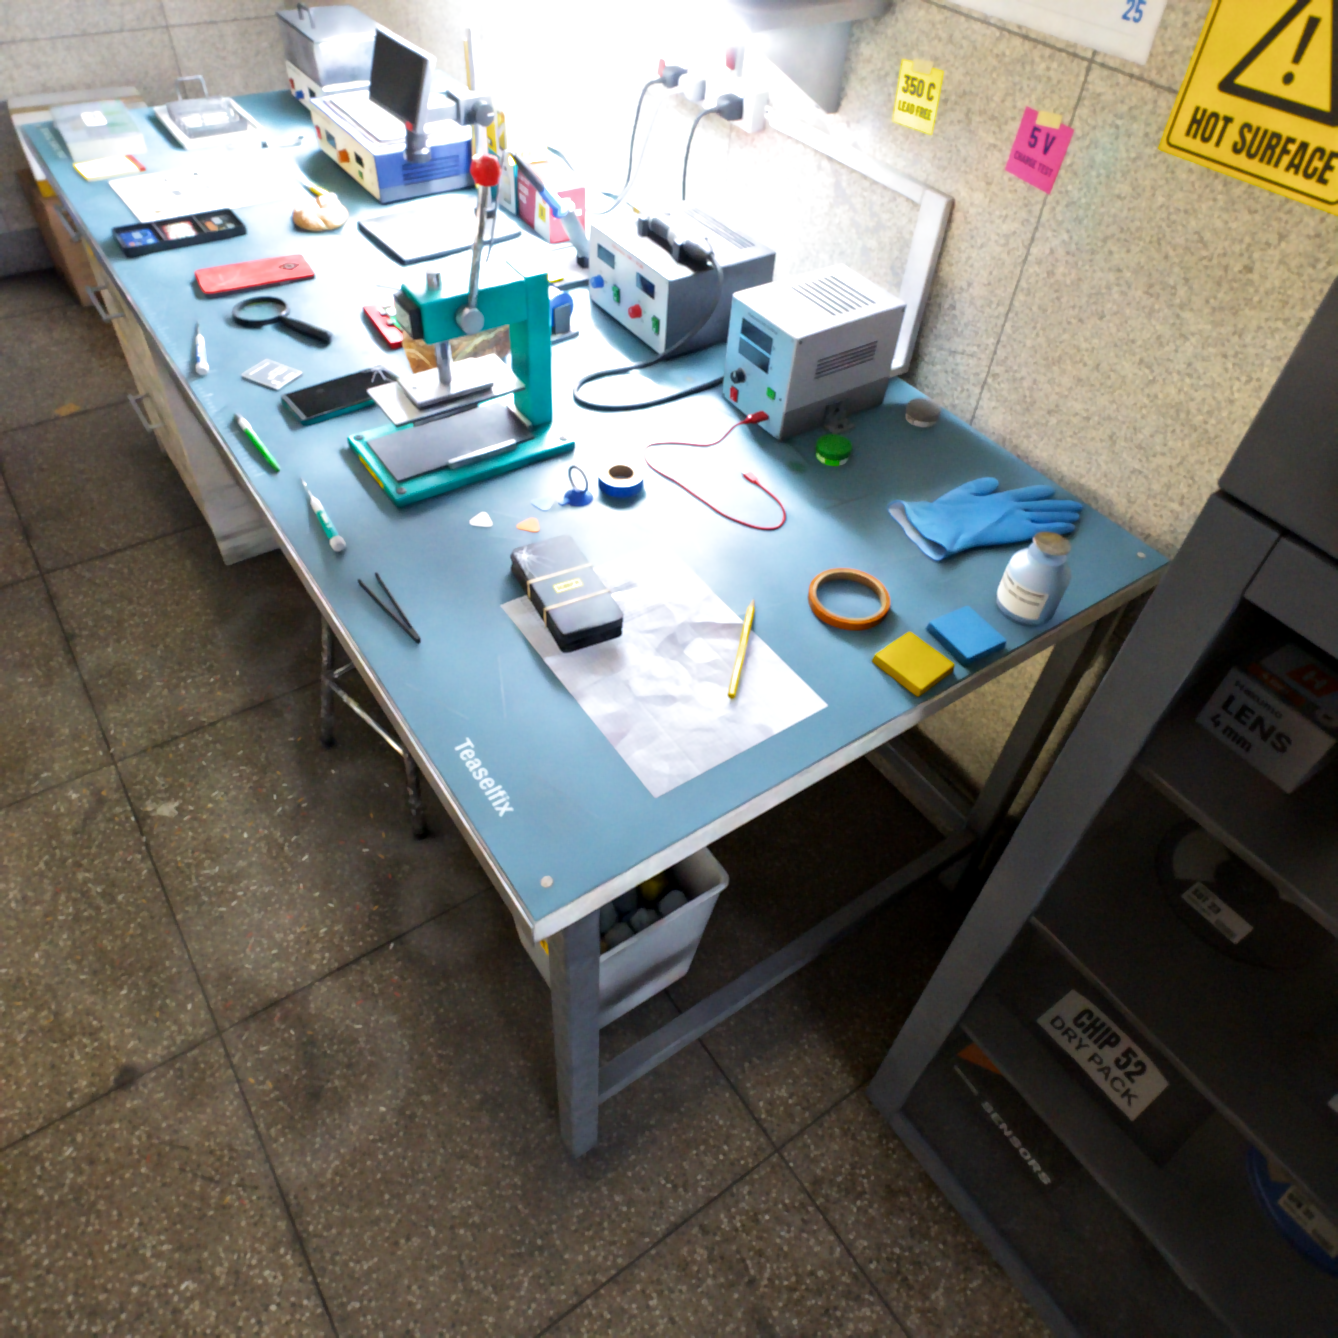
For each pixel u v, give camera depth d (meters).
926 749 1.751
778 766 0.920
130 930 1.565
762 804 0.906
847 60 1.310
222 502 2.057
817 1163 1.391
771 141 1.485
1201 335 1.061
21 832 1.674
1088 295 1.153
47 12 2.657
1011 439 1.328
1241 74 0.933
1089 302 1.155
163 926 1.573
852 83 1.318
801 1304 1.272
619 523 1.152
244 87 3.035
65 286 2.957
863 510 1.199
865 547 1.151
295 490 1.156
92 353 2.713
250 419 1.249
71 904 1.589
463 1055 1.463
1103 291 1.135
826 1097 1.455
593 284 1.461
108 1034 1.452
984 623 1.055
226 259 1.541
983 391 1.336
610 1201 1.341
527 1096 1.429
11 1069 1.409
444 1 2.146
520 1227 1.313
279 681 1.942
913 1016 1.194
